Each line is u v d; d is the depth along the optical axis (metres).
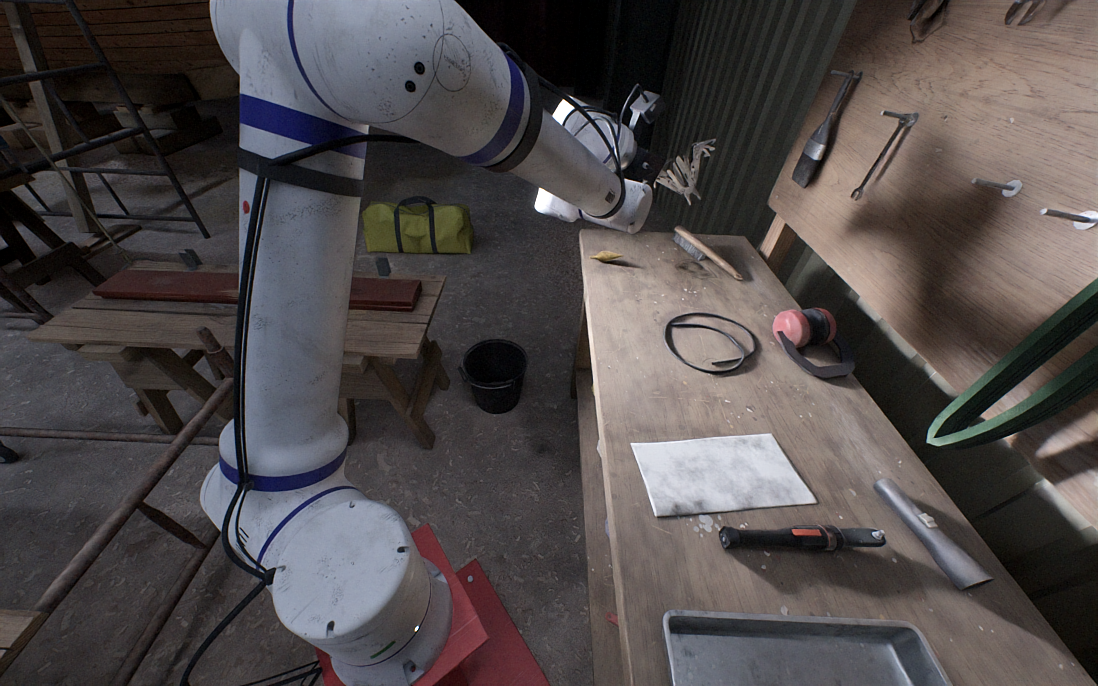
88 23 3.621
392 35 0.283
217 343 1.116
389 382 1.454
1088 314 0.487
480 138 0.384
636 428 0.791
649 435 0.780
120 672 0.902
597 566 1.182
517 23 7.829
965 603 0.576
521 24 7.849
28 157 4.288
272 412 0.481
